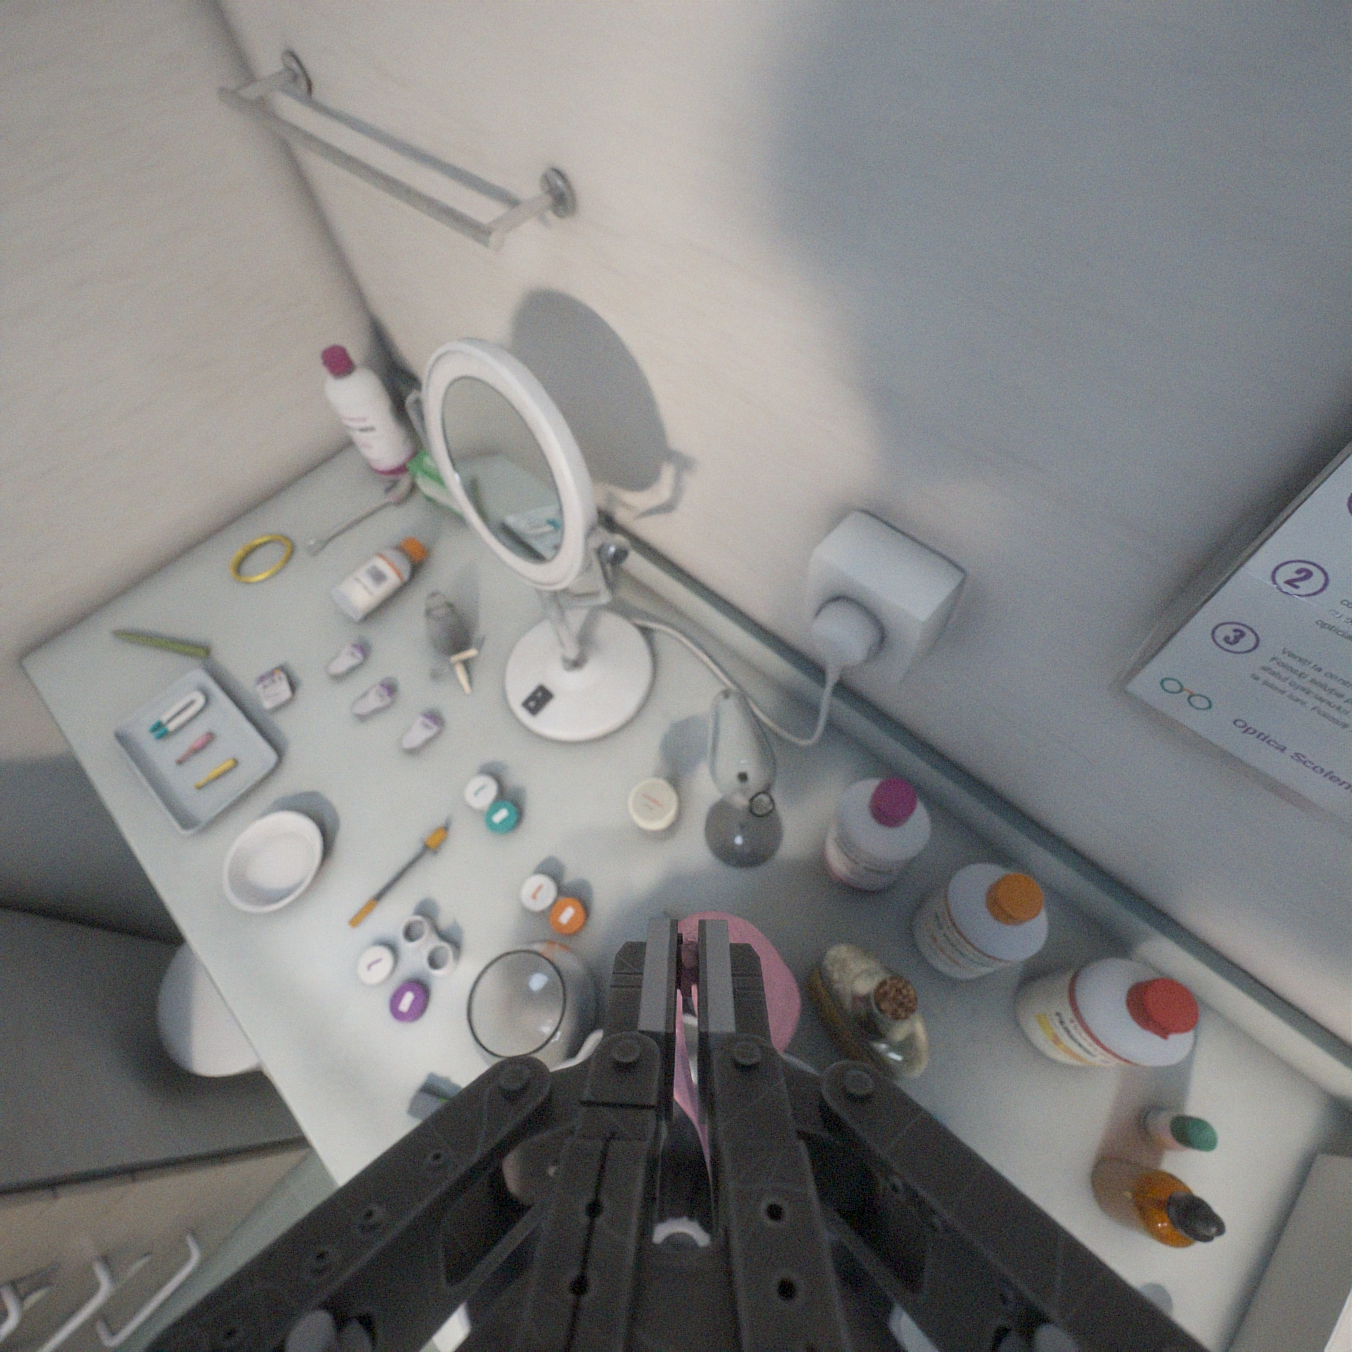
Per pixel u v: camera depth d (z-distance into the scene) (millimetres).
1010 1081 518
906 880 598
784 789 648
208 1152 889
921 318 329
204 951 605
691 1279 88
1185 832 440
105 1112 799
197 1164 868
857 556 429
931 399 356
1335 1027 466
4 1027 777
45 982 882
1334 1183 455
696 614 729
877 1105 112
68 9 547
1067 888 565
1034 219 266
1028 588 396
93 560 785
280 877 631
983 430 347
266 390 818
